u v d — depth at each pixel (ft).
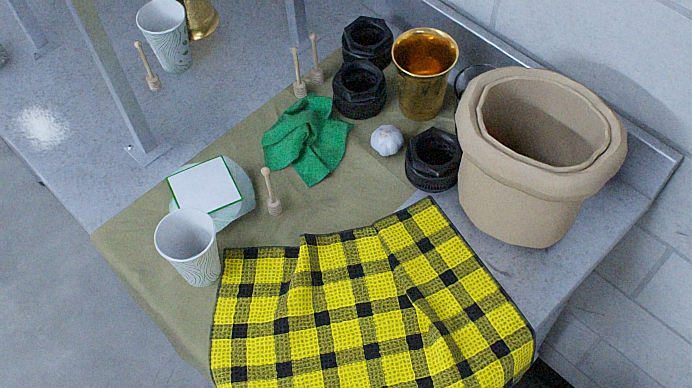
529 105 3.034
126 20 4.135
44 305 6.393
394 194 3.415
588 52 3.138
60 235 6.783
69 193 3.493
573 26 3.106
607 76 3.145
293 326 3.039
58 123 3.736
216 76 3.872
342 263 3.216
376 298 3.119
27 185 7.112
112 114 3.755
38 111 3.786
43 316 6.335
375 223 3.289
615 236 3.250
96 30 2.869
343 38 3.807
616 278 4.106
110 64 3.036
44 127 3.722
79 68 3.943
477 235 3.280
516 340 2.988
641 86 3.034
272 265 3.221
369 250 3.249
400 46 3.440
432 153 3.499
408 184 3.442
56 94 3.846
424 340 3.007
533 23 3.279
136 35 4.066
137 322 6.270
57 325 6.283
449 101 3.712
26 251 6.702
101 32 2.894
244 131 3.657
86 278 6.524
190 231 3.119
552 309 3.074
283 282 3.175
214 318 3.094
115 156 3.605
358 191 3.432
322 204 3.400
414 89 3.411
